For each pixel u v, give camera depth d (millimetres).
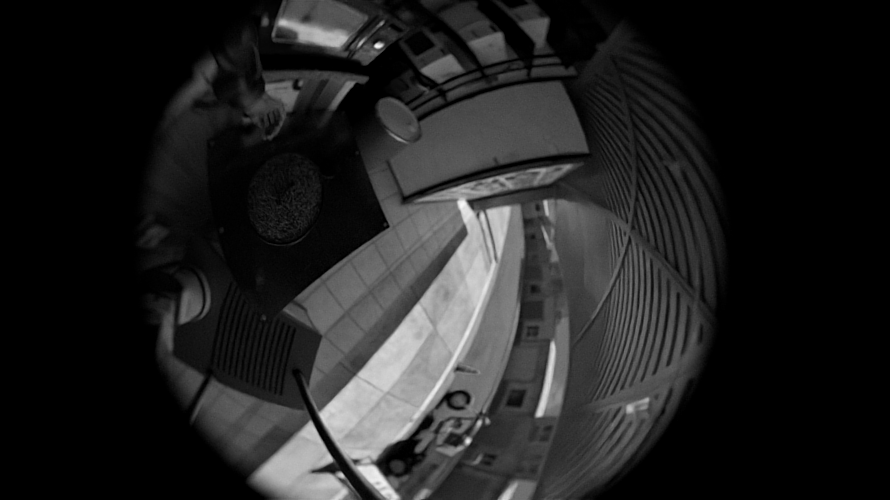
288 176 247
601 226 750
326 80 235
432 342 2018
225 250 129
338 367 902
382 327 1417
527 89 615
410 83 1018
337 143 489
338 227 513
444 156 1378
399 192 1834
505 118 906
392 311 1560
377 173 1571
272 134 119
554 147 821
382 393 1152
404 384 1442
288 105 214
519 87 639
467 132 1144
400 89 922
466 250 3192
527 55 285
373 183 1524
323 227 462
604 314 528
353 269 1274
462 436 1062
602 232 736
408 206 1943
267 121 95
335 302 1077
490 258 4470
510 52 403
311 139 381
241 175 158
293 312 472
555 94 496
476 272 3545
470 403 1821
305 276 387
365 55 214
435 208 2431
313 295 926
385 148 897
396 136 791
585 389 302
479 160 1249
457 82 869
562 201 2002
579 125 542
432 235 2291
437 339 2121
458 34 277
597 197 762
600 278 723
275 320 312
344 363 967
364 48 170
